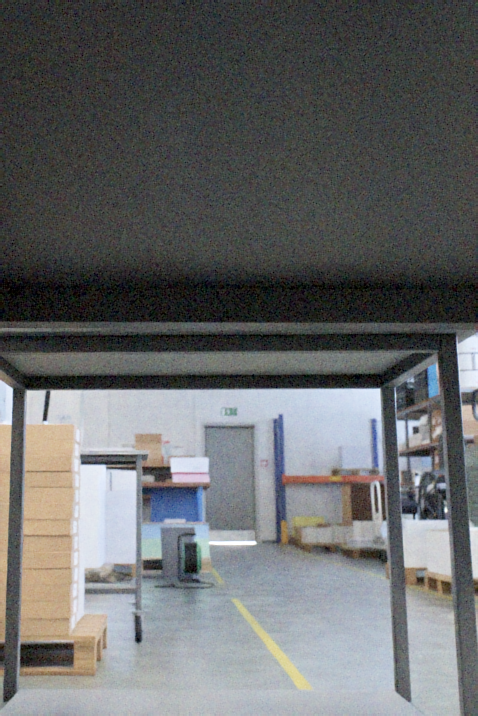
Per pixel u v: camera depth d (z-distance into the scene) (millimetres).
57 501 3517
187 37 560
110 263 1068
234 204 864
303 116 672
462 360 10906
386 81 618
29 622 3424
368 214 894
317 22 543
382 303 1185
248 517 17674
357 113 667
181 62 591
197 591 6955
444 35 558
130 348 1428
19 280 1145
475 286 1182
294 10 530
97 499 7503
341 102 649
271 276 1129
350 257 1045
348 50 576
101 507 7795
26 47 571
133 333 1418
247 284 1168
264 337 1427
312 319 1178
